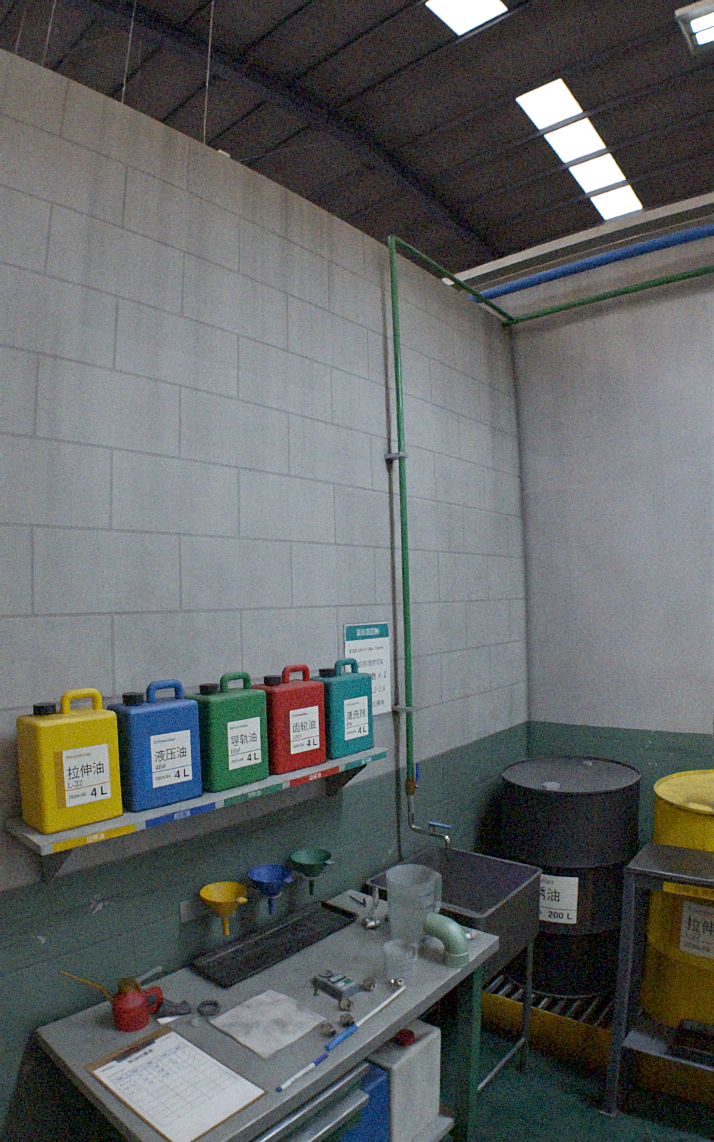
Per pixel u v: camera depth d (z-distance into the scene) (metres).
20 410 1.351
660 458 2.690
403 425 2.304
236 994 1.443
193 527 1.700
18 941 1.267
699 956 1.918
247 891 1.761
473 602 2.751
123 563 1.539
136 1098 1.048
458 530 2.685
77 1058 1.159
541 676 3.069
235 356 1.827
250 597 1.837
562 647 3.000
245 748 1.595
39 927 1.308
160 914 1.548
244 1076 1.138
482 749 2.768
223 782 1.536
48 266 1.397
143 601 1.577
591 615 2.906
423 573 2.479
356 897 1.997
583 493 2.935
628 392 2.782
